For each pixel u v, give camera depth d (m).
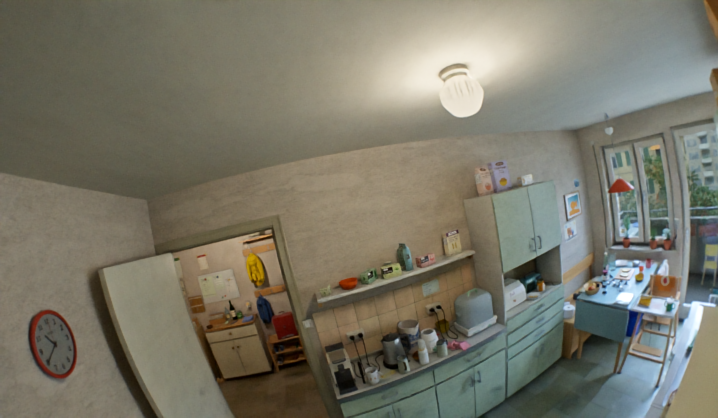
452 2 0.448
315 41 0.541
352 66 0.705
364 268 1.875
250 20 0.401
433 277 1.999
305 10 0.420
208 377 1.489
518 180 2.022
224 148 1.106
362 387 1.480
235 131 0.957
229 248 3.493
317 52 0.591
